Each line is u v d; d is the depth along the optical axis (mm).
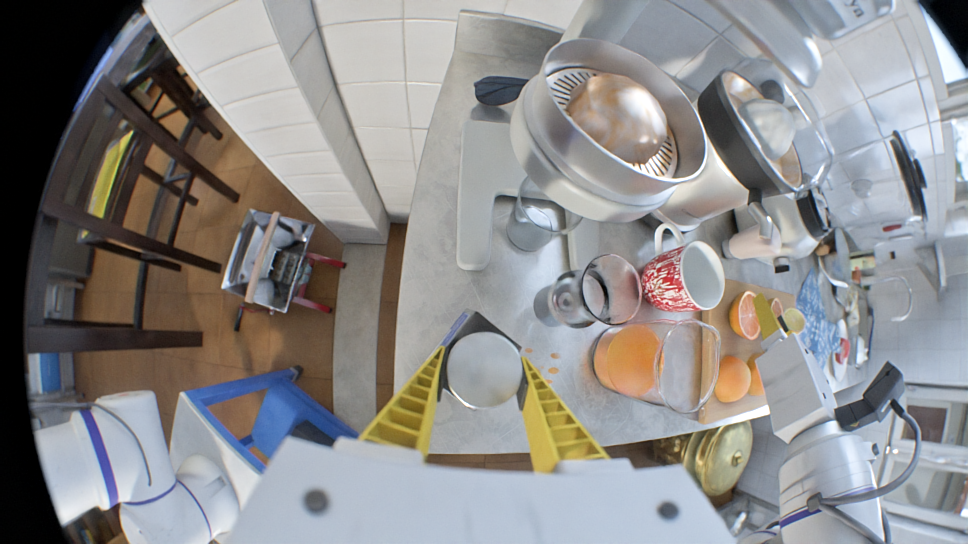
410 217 306
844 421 150
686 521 57
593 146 117
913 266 557
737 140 195
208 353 832
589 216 170
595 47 127
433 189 313
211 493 290
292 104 280
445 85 314
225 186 737
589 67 146
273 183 935
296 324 995
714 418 406
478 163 304
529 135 140
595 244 343
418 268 309
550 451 102
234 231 878
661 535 53
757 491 1523
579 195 150
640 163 150
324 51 259
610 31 135
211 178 623
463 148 300
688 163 152
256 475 379
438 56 336
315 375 1018
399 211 1008
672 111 154
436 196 314
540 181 158
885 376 117
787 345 214
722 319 412
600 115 126
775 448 1472
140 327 508
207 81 131
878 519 73
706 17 198
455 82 318
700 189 282
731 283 422
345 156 518
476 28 273
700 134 142
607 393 371
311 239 1013
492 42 304
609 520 57
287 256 923
